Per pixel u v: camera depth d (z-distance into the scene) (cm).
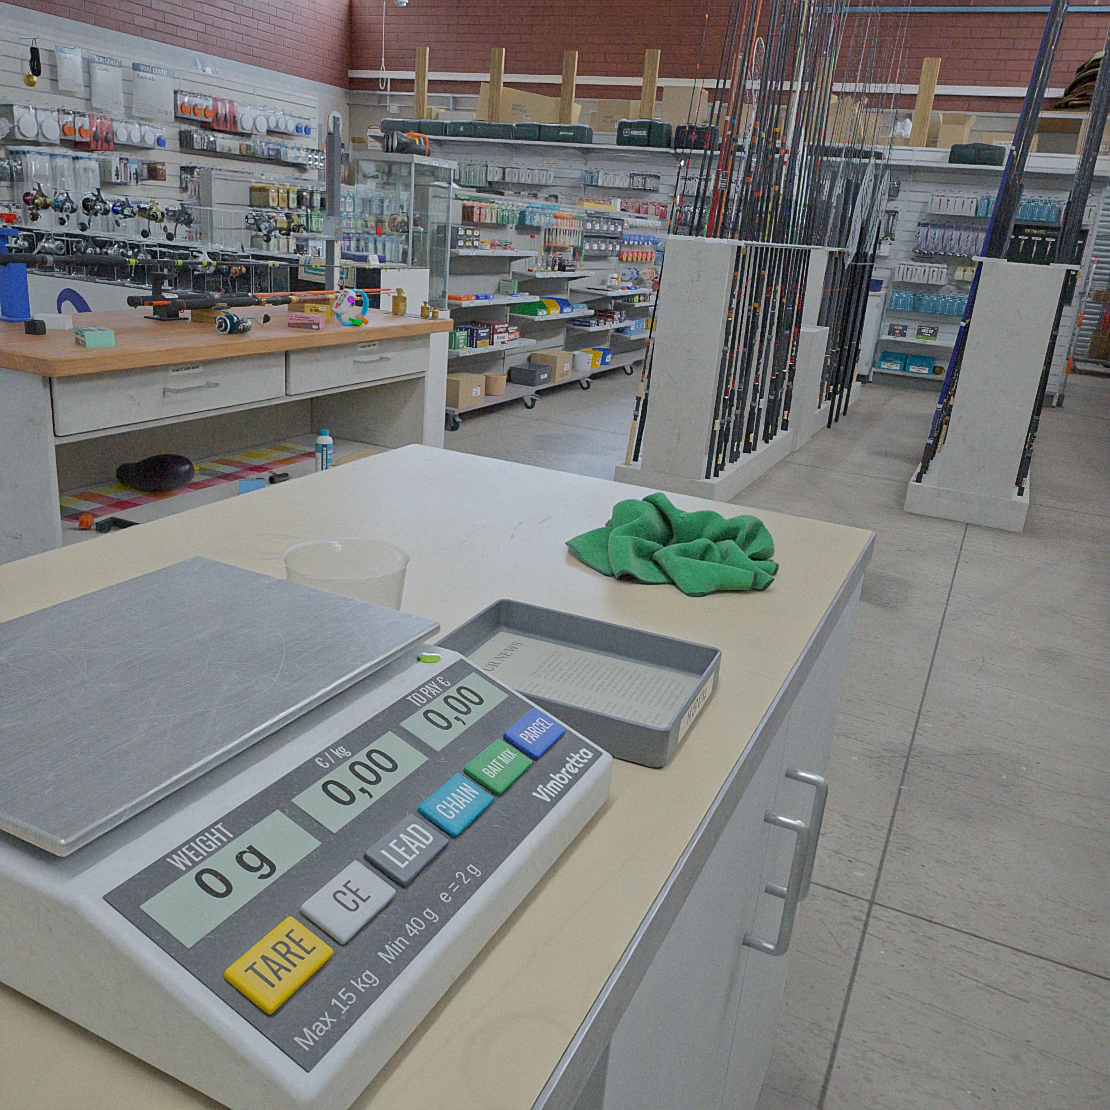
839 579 103.0
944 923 196.0
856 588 117.0
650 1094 62.0
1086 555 454.2
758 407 532.8
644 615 88.9
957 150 889.0
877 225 731.3
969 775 252.7
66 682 49.5
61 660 51.7
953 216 925.2
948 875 211.2
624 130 1003.5
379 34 1310.5
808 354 604.9
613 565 97.0
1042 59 463.7
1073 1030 171.4
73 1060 39.0
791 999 172.9
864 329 941.5
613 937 48.3
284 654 54.6
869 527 469.1
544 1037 42.1
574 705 64.7
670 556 97.0
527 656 77.7
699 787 62.1
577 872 52.9
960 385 478.1
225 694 49.7
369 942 40.5
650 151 1024.3
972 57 1039.0
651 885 52.4
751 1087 127.4
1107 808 242.9
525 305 681.3
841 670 121.3
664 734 62.8
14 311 247.4
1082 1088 159.5
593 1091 50.5
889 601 372.7
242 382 261.0
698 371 453.7
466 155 1111.8
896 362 961.5
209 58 1091.7
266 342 257.6
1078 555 453.1
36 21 928.6
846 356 724.9
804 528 120.2
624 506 103.6
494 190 1089.1
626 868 53.6
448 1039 41.5
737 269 441.0
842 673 123.4
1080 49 998.6
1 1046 39.4
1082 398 993.3
